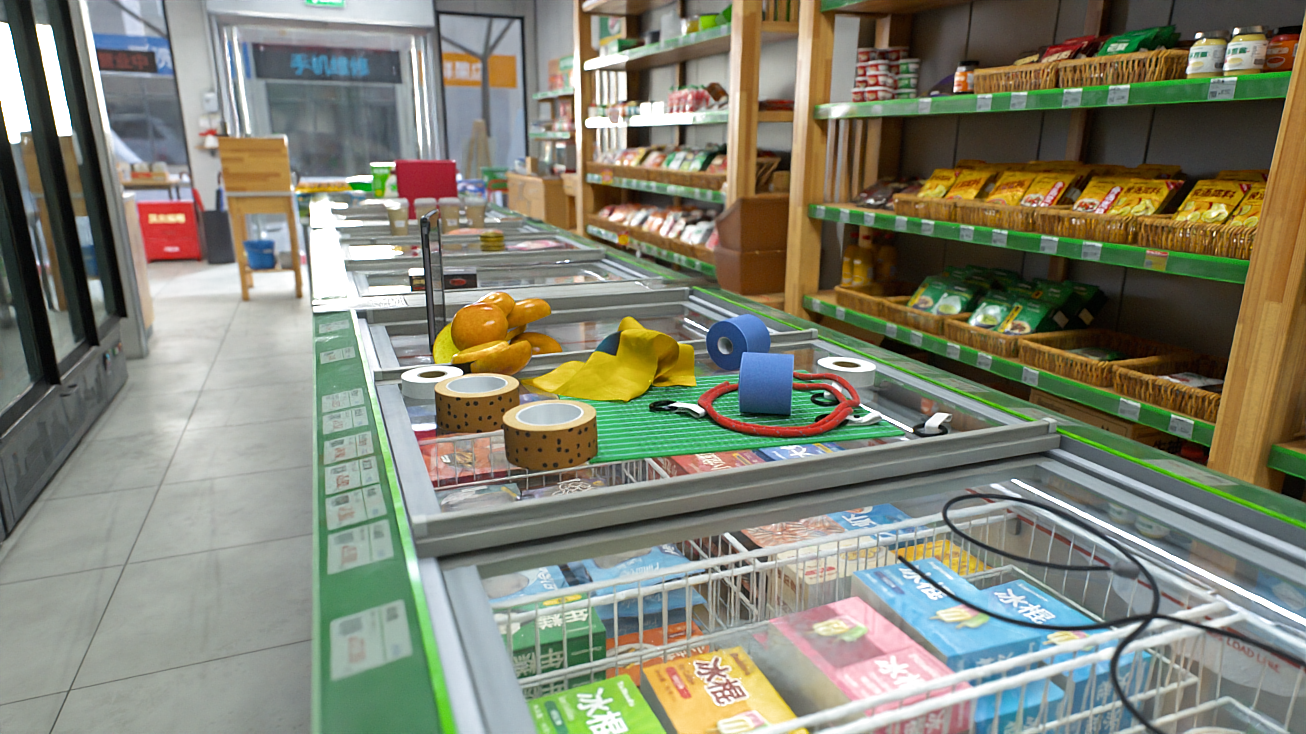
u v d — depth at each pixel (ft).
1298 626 2.595
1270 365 5.912
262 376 13.950
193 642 6.665
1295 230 5.686
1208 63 6.314
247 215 27.371
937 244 11.215
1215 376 7.722
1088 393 7.438
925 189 9.716
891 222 9.741
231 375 13.998
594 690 2.694
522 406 3.328
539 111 29.928
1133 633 2.238
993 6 9.955
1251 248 6.275
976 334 8.691
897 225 9.637
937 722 2.464
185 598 7.291
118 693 6.074
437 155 28.796
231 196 19.556
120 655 6.509
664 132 19.510
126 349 14.892
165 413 12.085
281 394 12.989
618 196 21.629
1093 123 8.845
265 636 6.738
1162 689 2.759
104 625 6.903
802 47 10.951
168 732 5.678
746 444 3.362
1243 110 7.457
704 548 4.373
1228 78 6.089
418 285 7.121
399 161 13.294
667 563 3.575
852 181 12.029
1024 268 9.874
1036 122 9.522
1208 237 6.617
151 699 6.006
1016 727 2.522
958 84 8.623
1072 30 8.984
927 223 9.161
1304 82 5.562
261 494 9.380
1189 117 7.901
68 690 6.113
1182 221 6.541
